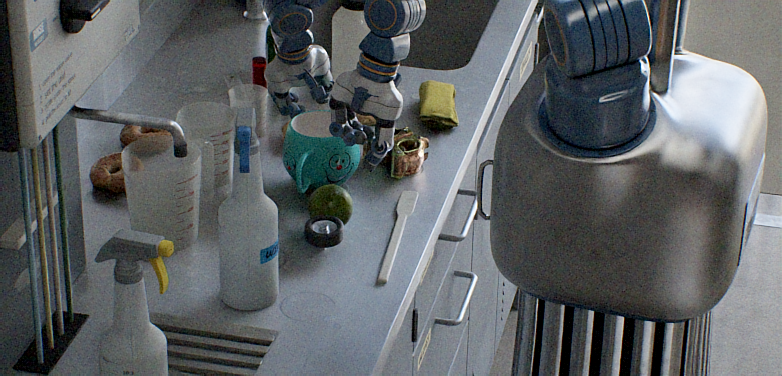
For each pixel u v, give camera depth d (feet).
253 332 8.444
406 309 8.835
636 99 7.712
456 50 12.677
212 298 8.691
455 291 10.641
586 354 8.535
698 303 8.124
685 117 8.009
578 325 8.478
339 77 8.762
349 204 9.171
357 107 8.642
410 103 10.591
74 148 8.563
